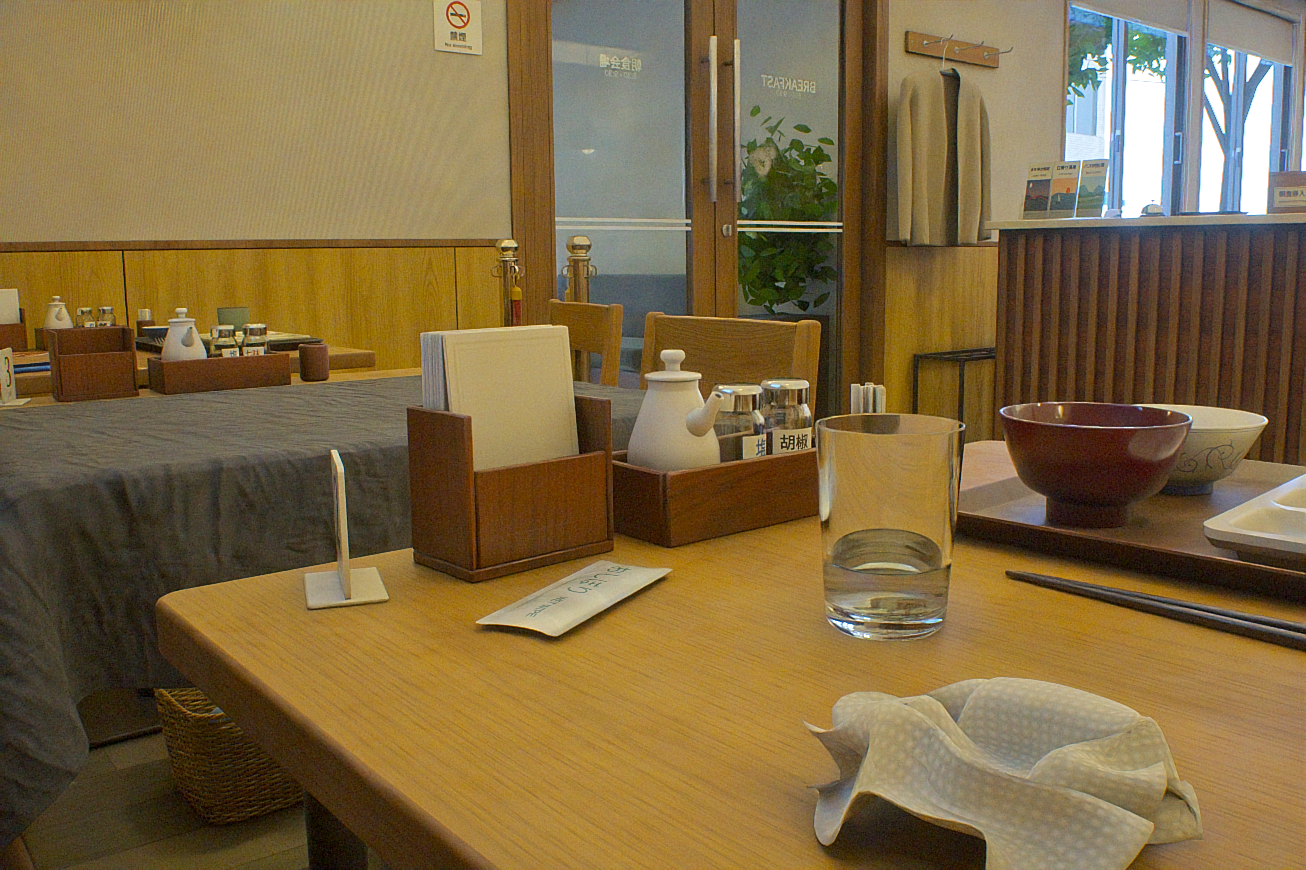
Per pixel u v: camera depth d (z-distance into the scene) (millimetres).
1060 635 500
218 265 2775
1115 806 298
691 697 436
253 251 2826
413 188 3082
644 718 416
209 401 1384
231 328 1540
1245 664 459
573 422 658
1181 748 381
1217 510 710
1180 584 574
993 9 4605
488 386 618
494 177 3236
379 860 1627
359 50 2938
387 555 652
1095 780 308
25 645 827
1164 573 591
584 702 432
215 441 1071
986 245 4742
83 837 1718
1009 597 558
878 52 4176
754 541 676
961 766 312
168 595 574
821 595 566
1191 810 320
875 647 489
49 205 2517
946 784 317
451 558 605
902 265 4414
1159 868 306
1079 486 650
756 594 569
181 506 922
